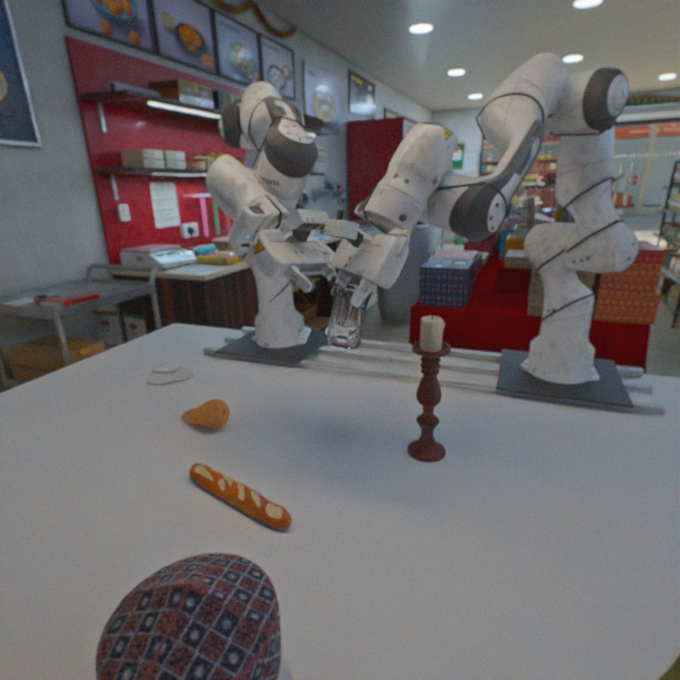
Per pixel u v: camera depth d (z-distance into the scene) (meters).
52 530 0.750
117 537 0.730
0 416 1.126
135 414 1.118
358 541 0.709
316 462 0.909
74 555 0.698
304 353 1.417
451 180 0.776
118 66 2.497
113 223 2.560
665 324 4.291
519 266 2.475
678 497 0.797
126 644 0.473
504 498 0.798
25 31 2.075
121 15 2.494
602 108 0.877
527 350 2.128
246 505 0.762
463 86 7.005
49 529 0.752
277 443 0.979
